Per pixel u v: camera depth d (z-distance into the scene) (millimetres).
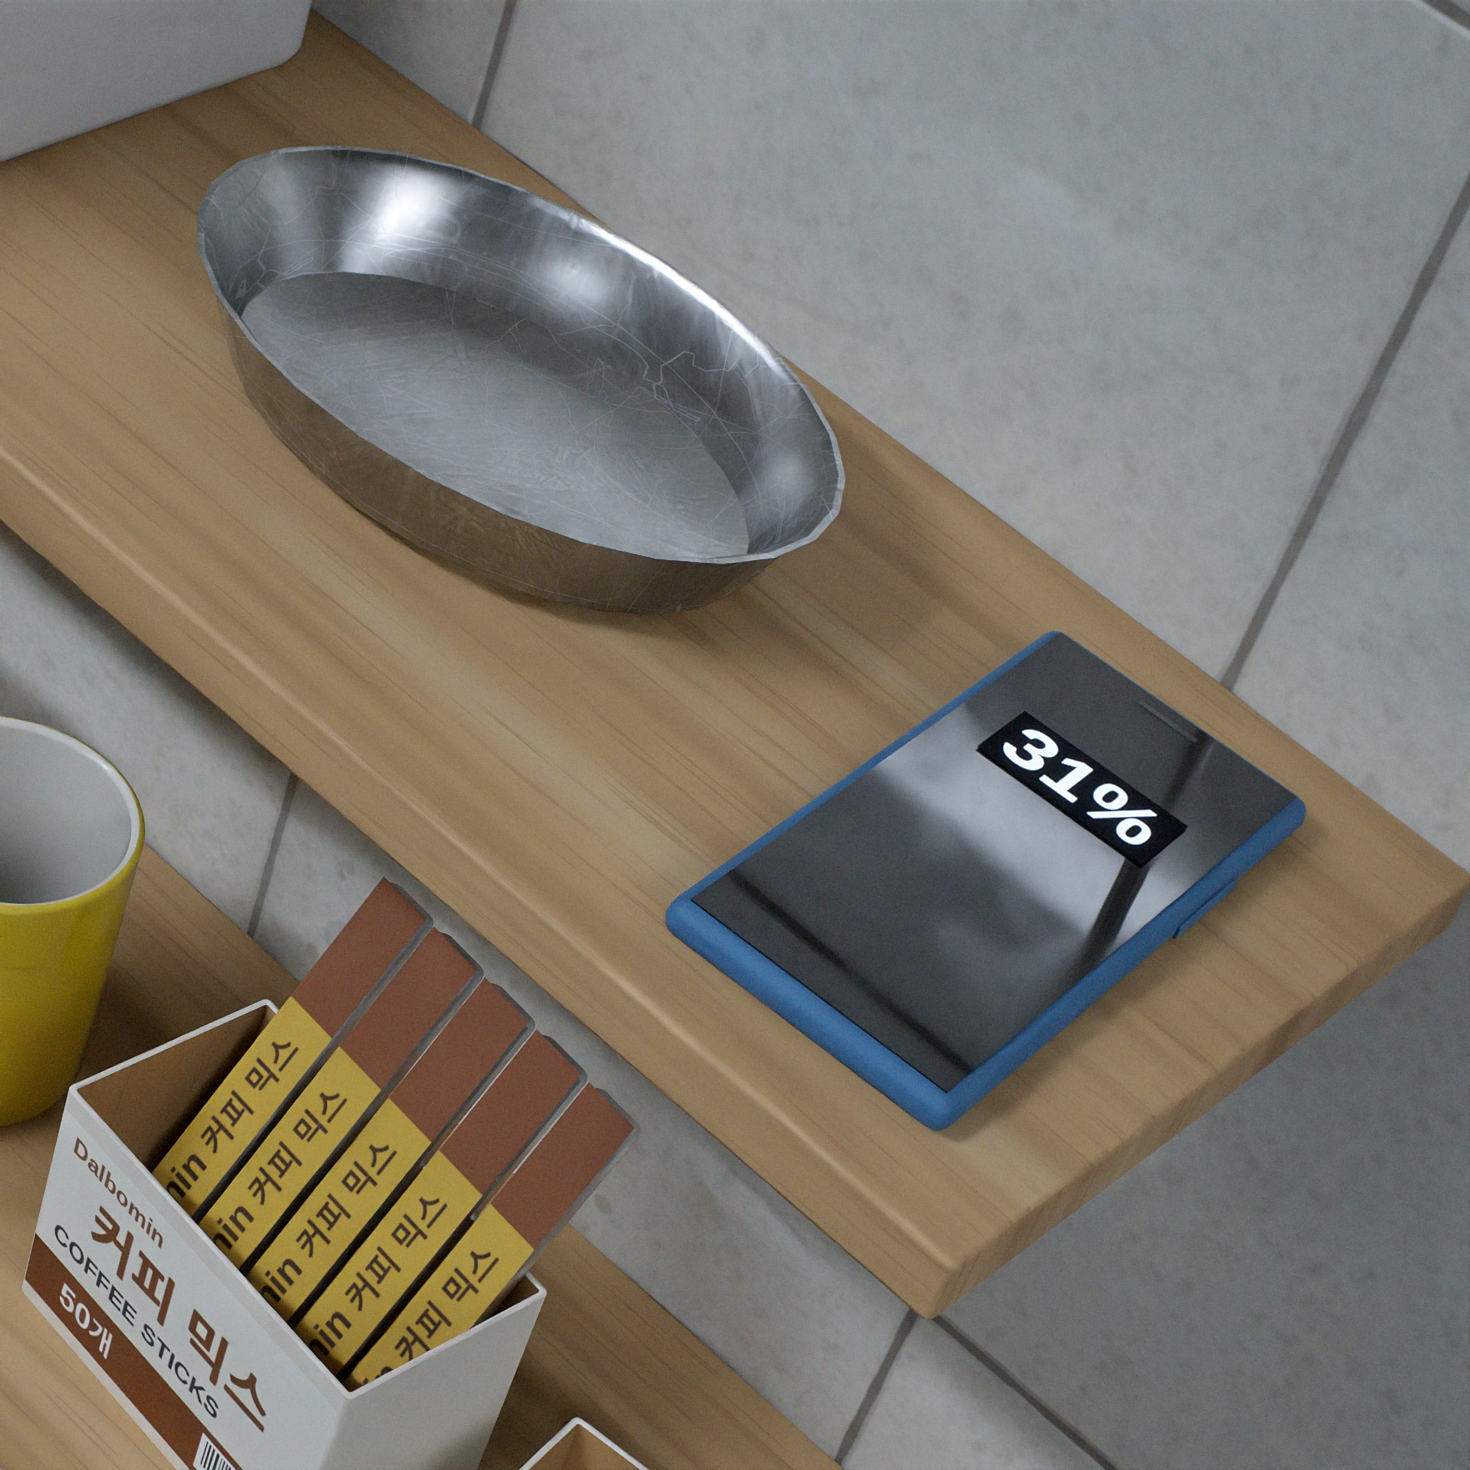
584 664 822
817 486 839
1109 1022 778
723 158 915
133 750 1183
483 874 771
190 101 945
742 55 898
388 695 800
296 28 955
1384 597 831
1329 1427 941
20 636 1201
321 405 813
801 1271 1059
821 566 866
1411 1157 889
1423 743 839
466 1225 991
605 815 789
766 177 908
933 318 889
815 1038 751
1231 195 816
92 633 1174
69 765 1080
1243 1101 919
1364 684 844
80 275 882
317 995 1016
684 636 837
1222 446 845
